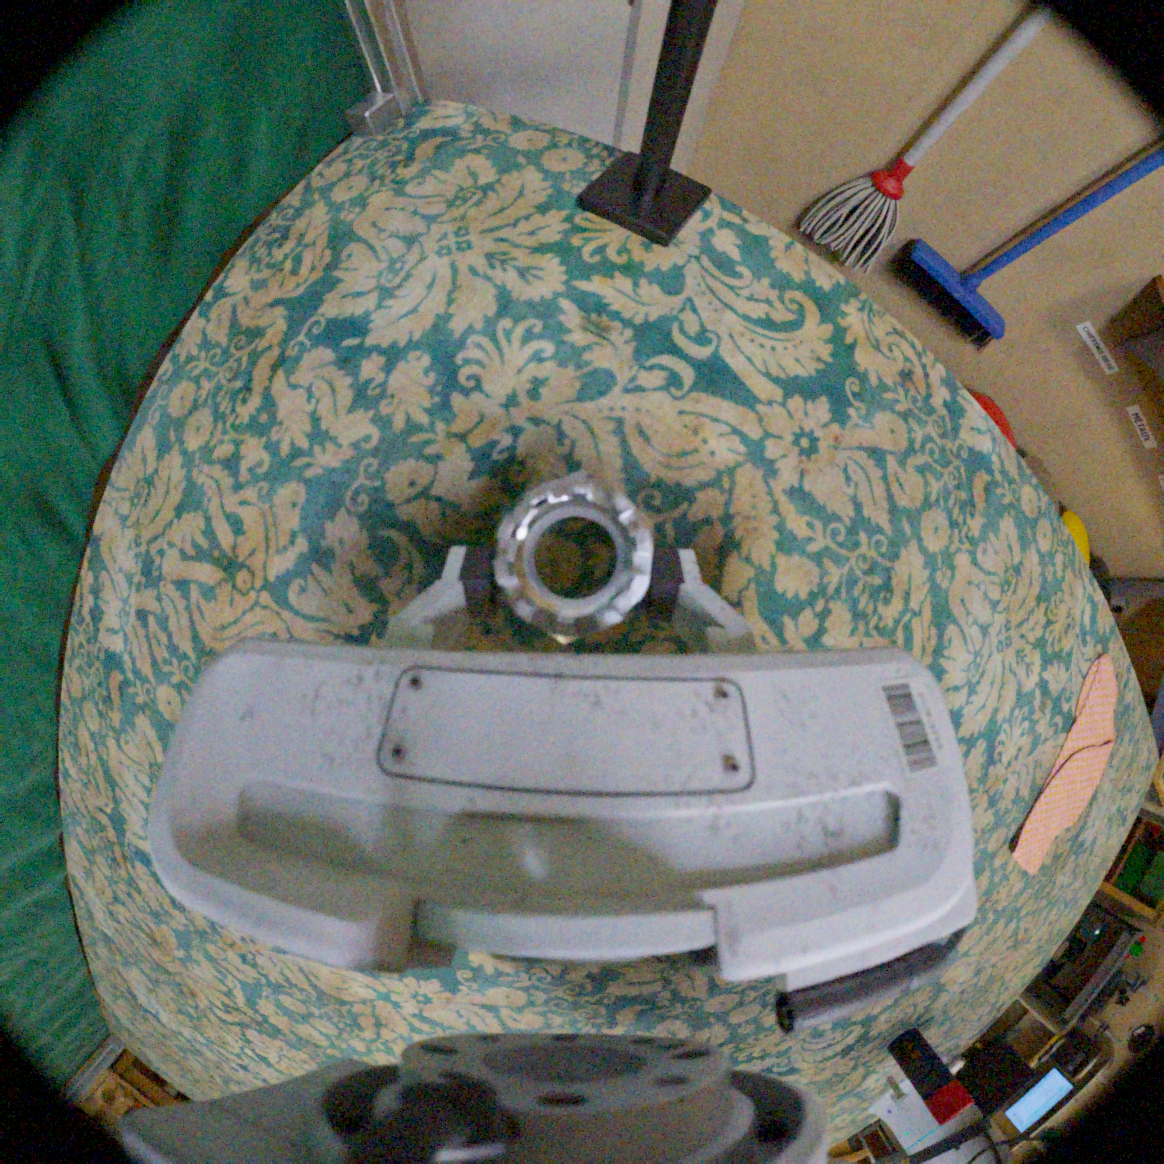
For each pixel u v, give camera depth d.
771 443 0.217
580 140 0.208
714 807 0.078
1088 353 0.454
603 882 0.070
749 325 0.215
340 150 0.200
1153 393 0.350
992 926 0.241
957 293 0.579
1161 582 0.609
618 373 0.213
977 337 0.644
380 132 0.199
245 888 0.052
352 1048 0.216
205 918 0.209
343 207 0.203
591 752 0.086
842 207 0.581
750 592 0.219
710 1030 0.227
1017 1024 0.992
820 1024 0.053
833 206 0.599
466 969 0.218
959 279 0.565
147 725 0.205
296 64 0.112
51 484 0.155
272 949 0.212
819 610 0.220
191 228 0.158
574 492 0.128
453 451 0.211
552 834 0.077
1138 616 0.829
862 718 0.090
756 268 0.215
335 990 0.214
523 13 0.214
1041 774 0.236
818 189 0.625
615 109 0.340
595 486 0.134
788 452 0.218
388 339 0.208
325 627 0.210
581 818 0.079
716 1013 0.227
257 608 0.208
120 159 0.073
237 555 0.207
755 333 0.216
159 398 0.200
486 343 0.210
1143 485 0.526
